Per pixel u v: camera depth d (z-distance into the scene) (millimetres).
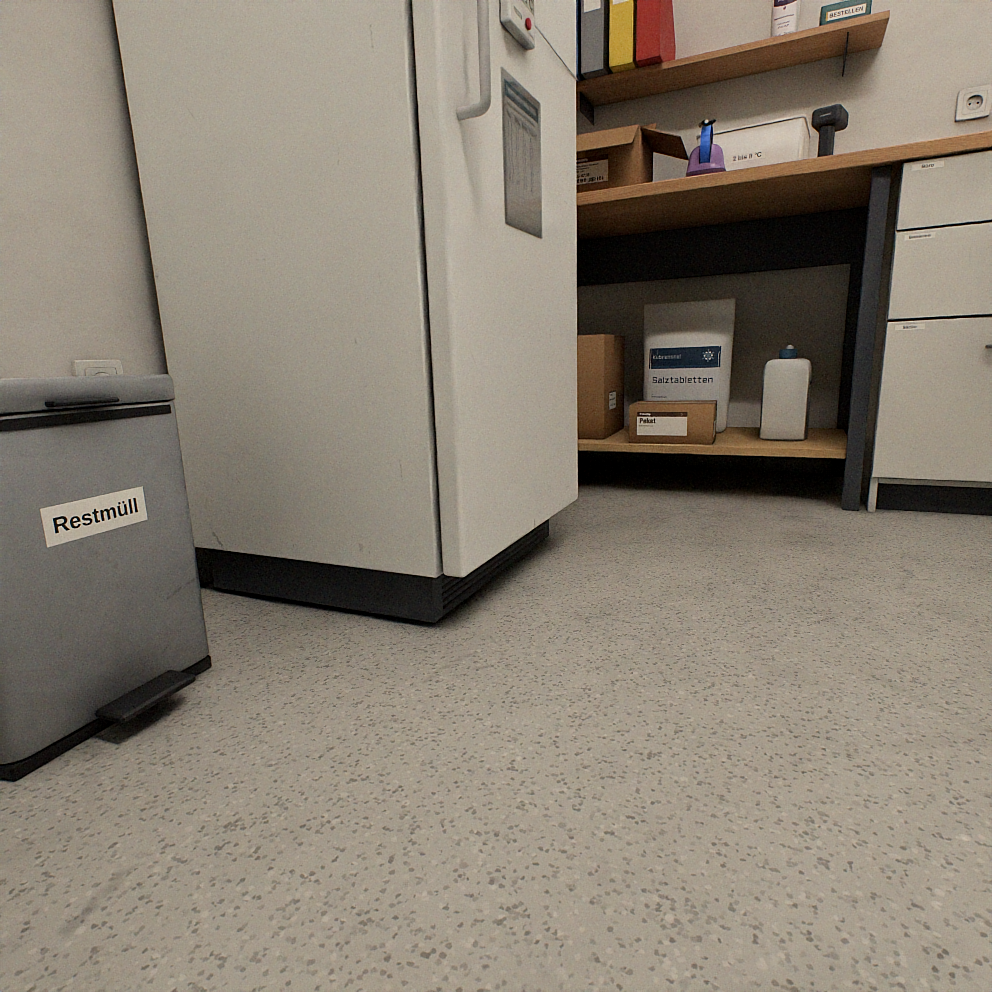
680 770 694
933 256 1551
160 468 861
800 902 527
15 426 691
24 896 562
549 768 704
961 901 525
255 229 1031
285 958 493
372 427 1015
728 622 1063
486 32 861
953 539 1471
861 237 2040
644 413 1977
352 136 925
